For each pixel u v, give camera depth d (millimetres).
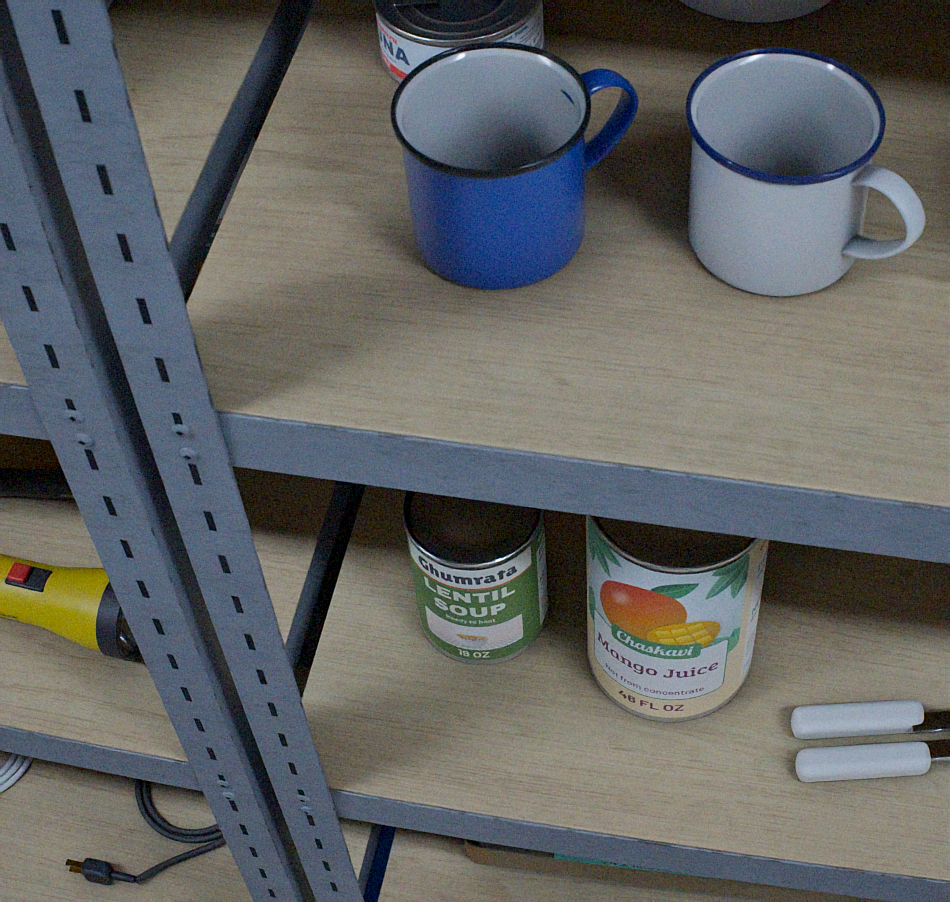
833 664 1084
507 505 1036
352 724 1078
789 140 794
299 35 1171
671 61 872
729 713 1068
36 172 648
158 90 882
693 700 1046
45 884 1444
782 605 1113
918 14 889
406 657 1106
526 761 1056
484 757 1059
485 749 1063
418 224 772
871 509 706
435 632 1090
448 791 1047
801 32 883
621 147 834
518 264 765
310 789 1049
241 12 918
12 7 569
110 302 694
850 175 716
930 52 870
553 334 763
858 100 744
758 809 1027
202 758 1046
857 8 894
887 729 1040
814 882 1021
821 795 1029
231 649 919
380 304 780
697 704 1052
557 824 1029
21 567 1101
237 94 877
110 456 788
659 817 1028
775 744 1053
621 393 741
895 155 823
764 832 1017
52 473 1182
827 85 757
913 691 1069
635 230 799
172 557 869
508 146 813
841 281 774
